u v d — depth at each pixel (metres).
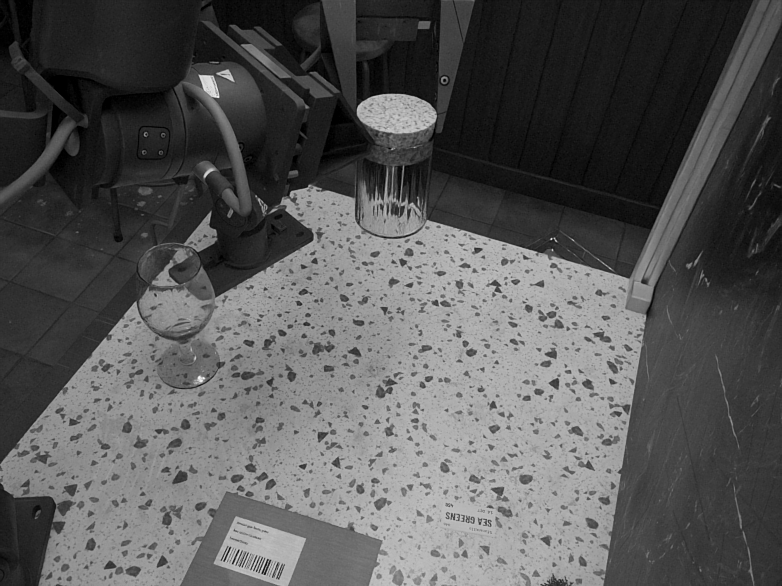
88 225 2.335
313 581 0.732
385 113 0.580
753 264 0.570
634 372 0.937
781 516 0.377
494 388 0.905
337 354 0.924
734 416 0.502
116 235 2.277
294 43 2.506
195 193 2.471
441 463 0.831
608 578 0.738
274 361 0.910
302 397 0.878
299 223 1.066
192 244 1.037
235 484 0.798
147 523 0.764
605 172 2.425
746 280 0.576
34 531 0.741
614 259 2.393
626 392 0.915
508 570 0.756
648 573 0.596
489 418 0.875
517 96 2.351
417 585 0.739
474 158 2.555
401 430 0.856
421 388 0.897
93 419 0.841
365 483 0.809
